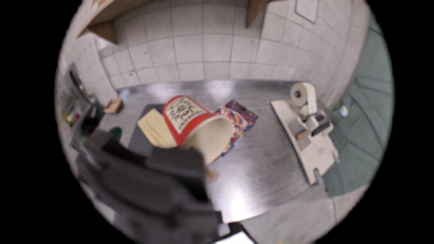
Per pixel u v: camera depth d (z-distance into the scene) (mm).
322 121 341
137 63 417
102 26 133
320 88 831
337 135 312
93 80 333
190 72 531
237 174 249
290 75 645
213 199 183
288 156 286
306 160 246
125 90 467
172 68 494
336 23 314
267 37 449
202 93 548
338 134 316
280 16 367
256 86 622
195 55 472
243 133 309
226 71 563
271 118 435
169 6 282
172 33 375
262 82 607
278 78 649
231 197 190
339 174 359
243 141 345
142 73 466
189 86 549
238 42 458
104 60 307
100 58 272
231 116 362
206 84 558
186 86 545
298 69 615
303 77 676
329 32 389
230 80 565
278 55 528
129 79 463
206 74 557
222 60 514
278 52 516
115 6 96
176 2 278
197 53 467
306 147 264
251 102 516
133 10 223
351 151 324
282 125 403
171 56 448
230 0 312
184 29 374
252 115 370
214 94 548
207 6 321
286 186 198
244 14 363
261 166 268
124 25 251
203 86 564
